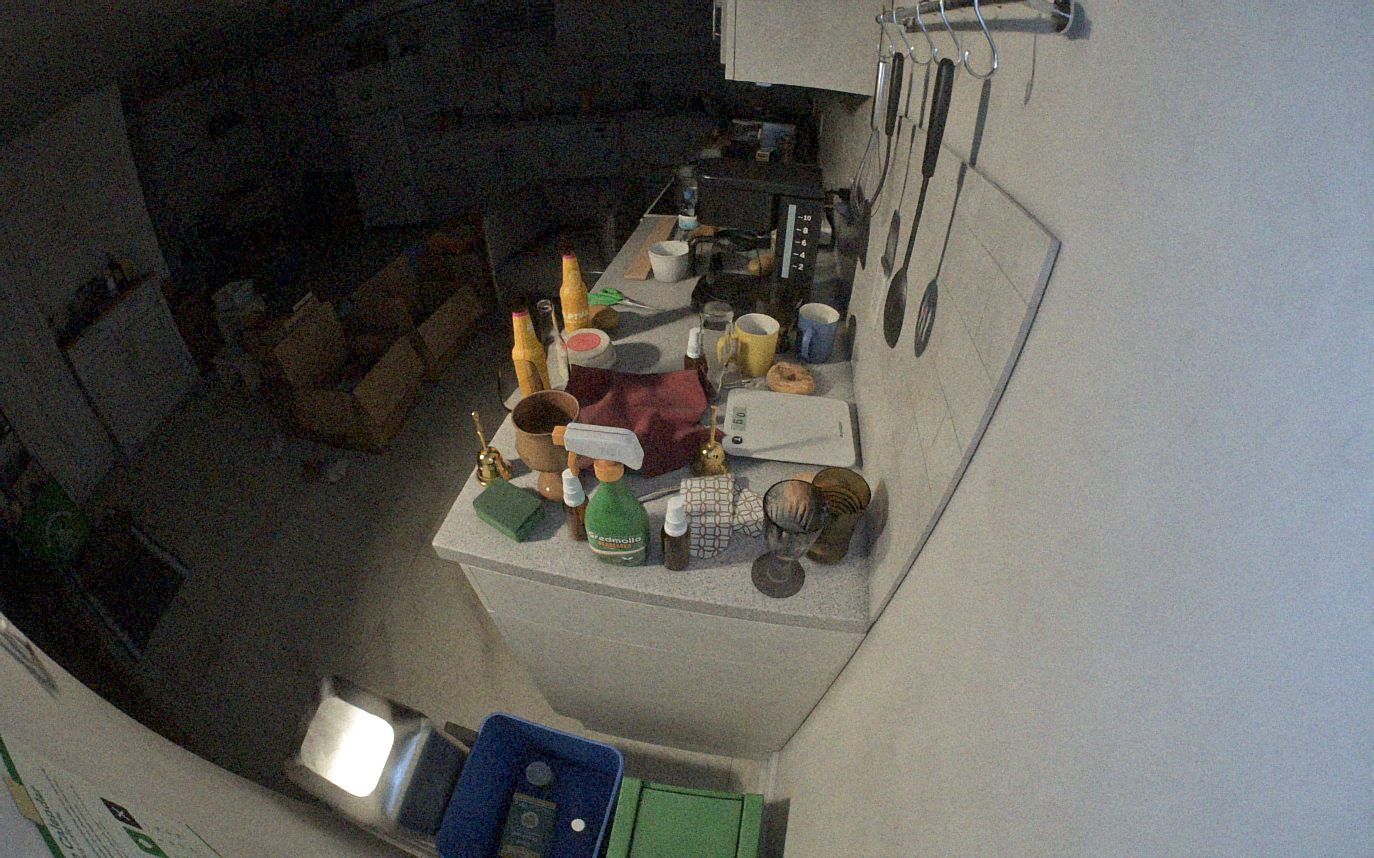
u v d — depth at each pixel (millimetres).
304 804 786
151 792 242
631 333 1111
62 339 1498
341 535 1768
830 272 1360
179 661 1233
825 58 885
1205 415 141
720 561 692
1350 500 56
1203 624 122
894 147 726
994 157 371
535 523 725
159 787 272
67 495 1431
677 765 1234
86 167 1379
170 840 184
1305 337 81
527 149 3752
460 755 932
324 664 1365
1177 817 93
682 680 864
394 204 4142
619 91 3824
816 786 700
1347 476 59
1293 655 69
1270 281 97
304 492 1921
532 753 1227
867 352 878
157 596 1409
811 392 947
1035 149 294
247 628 1408
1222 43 83
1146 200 175
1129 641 169
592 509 625
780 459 812
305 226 4702
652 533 727
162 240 3337
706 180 937
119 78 1327
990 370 369
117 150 1593
